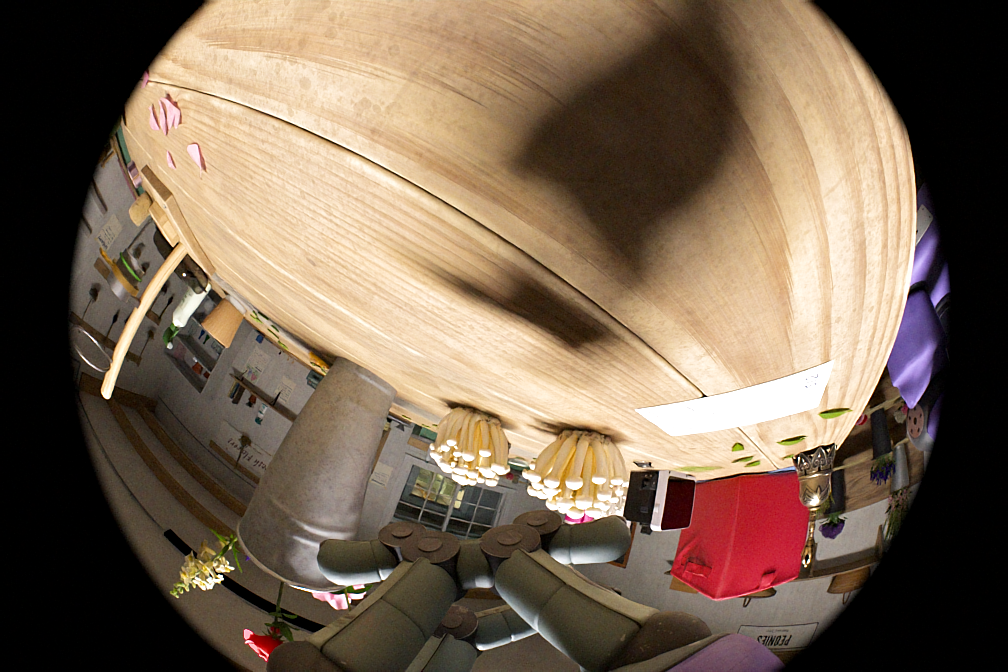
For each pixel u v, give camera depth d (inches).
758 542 8.49
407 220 3.31
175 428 40.80
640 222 2.39
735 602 25.18
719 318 2.98
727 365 3.73
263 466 65.93
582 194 2.37
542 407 8.36
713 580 8.70
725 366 3.77
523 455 23.96
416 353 7.71
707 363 3.88
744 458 9.07
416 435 95.90
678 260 2.57
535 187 2.46
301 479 8.05
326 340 10.95
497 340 5.39
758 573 6.58
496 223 3.00
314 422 9.94
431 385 10.38
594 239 2.77
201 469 42.62
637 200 2.20
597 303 3.64
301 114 1.97
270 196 3.43
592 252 2.93
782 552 6.56
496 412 10.82
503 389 7.91
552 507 8.51
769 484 11.14
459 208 2.96
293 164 2.72
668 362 4.43
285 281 6.71
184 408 48.26
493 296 4.21
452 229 3.26
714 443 7.64
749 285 2.36
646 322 3.60
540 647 39.93
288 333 14.62
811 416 4.05
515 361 5.97
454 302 4.69
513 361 6.01
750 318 2.73
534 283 3.68
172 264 7.02
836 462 25.53
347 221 3.61
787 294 2.13
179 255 7.52
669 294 3.02
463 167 2.46
